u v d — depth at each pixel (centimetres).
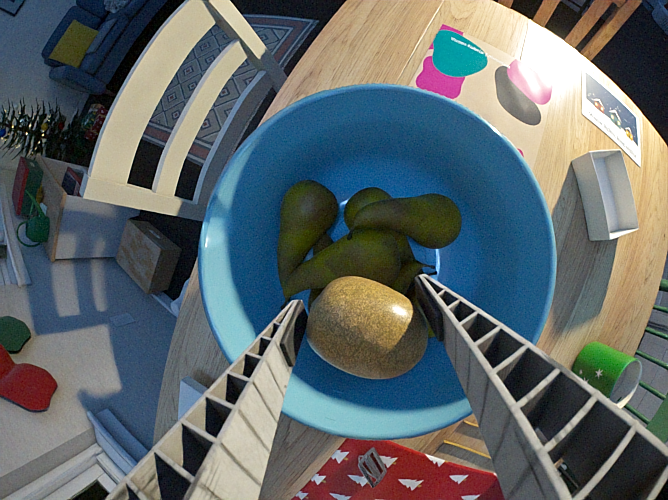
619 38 60.9
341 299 8.3
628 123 21.1
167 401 38.0
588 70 22.4
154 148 125.4
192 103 35.8
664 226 20.1
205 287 19.9
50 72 86.0
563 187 25.6
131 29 105.3
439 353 24.7
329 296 8.6
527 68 25.3
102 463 35.8
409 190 28.9
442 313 7.0
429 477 29.7
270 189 24.5
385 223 20.8
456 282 27.8
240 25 31.6
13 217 71.0
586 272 25.1
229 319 21.4
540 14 34.0
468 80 27.4
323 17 105.0
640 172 21.4
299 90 31.7
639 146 20.8
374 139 23.5
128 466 37.5
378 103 18.4
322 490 32.9
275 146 20.6
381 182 29.4
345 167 28.3
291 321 9.0
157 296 118.1
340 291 8.6
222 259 21.7
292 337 8.5
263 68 43.8
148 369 73.4
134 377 65.8
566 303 25.9
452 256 28.2
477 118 15.6
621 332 23.3
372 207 20.4
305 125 20.1
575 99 23.9
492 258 22.7
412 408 19.5
